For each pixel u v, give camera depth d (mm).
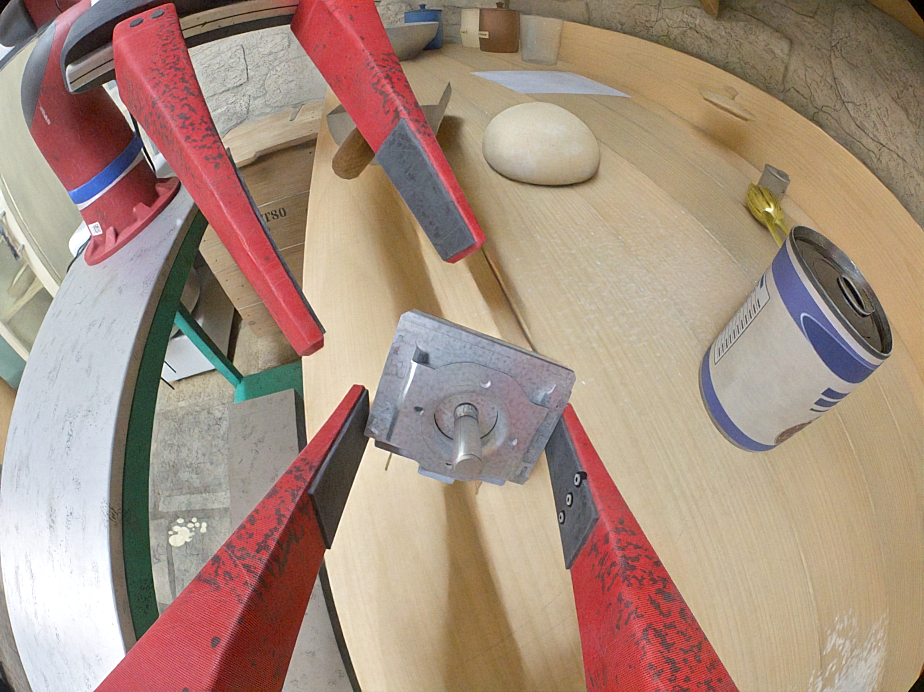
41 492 116
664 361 177
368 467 149
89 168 218
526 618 109
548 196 273
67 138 158
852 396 149
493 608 113
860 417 138
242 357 1254
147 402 216
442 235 97
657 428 155
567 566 63
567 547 66
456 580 120
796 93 247
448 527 134
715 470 139
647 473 142
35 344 216
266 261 59
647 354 180
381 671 95
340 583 118
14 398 588
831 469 123
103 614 82
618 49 552
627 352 182
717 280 217
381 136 90
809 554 98
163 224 320
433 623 109
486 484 144
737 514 123
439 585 119
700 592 104
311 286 217
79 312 240
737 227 264
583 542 59
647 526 128
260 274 60
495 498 141
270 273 60
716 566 110
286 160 807
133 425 189
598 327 192
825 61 152
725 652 81
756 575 102
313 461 63
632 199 277
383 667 96
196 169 51
